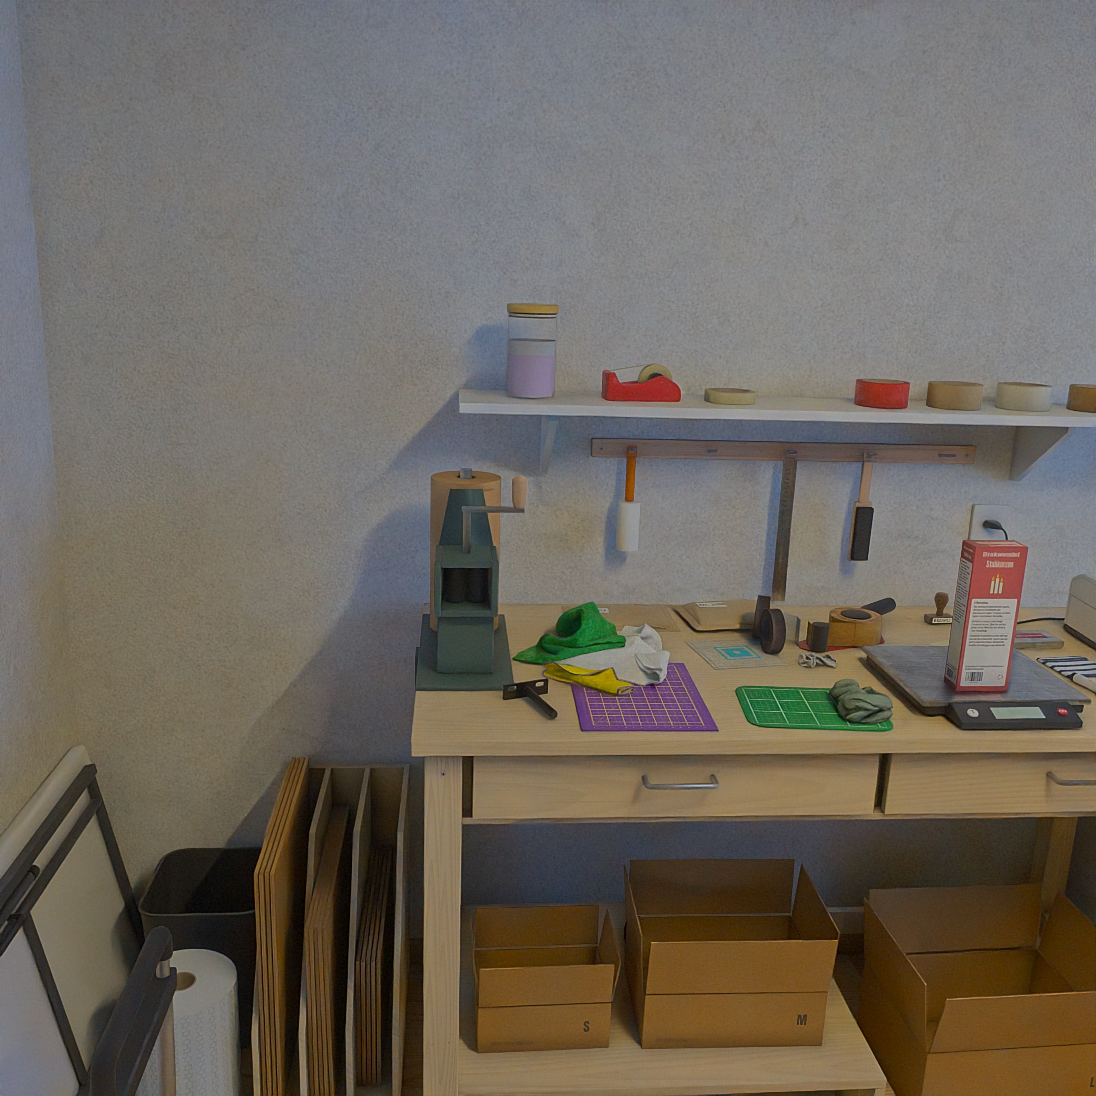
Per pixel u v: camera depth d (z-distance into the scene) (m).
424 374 2.209
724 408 2.048
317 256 2.132
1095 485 2.396
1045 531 2.413
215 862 2.383
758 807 1.760
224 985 1.995
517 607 2.309
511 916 2.147
